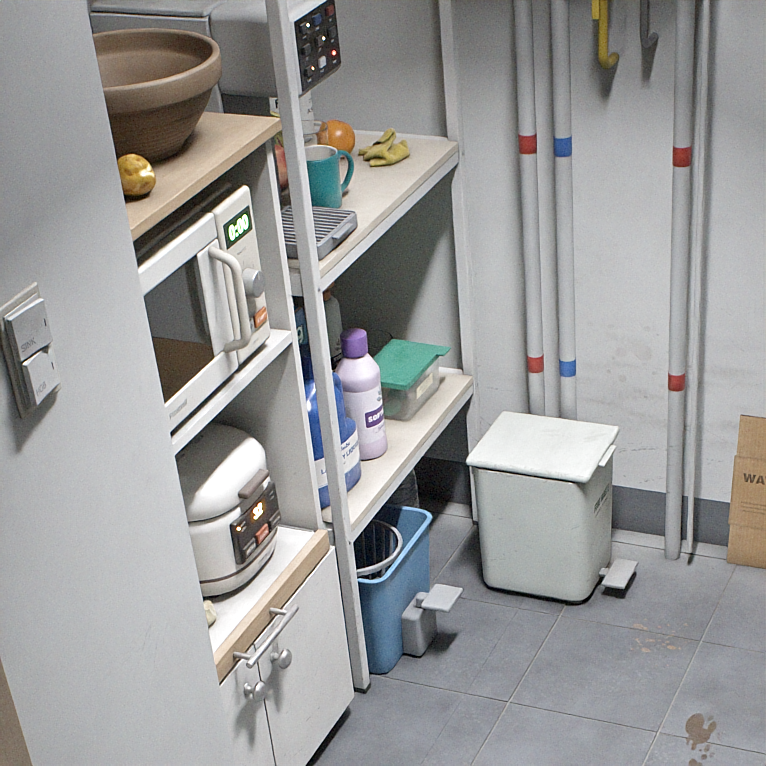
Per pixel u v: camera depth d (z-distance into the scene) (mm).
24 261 1618
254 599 2668
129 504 1883
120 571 1892
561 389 3299
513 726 3040
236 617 2630
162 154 2277
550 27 2943
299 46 2450
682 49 2791
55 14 1591
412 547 3144
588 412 3405
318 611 2847
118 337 1798
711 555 3452
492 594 3387
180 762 2115
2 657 1709
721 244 3069
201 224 2293
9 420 1644
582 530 3215
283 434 2731
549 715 3059
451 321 3398
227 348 2414
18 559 1703
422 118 3146
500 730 3033
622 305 3225
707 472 3383
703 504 3434
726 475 3370
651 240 3118
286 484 2796
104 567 1859
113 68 2365
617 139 3023
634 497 3489
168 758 2083
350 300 3462
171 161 2278
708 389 3265
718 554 3454
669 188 3042
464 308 3280
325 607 2872
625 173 3057
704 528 3469
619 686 3116
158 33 2348
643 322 3230
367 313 3465
